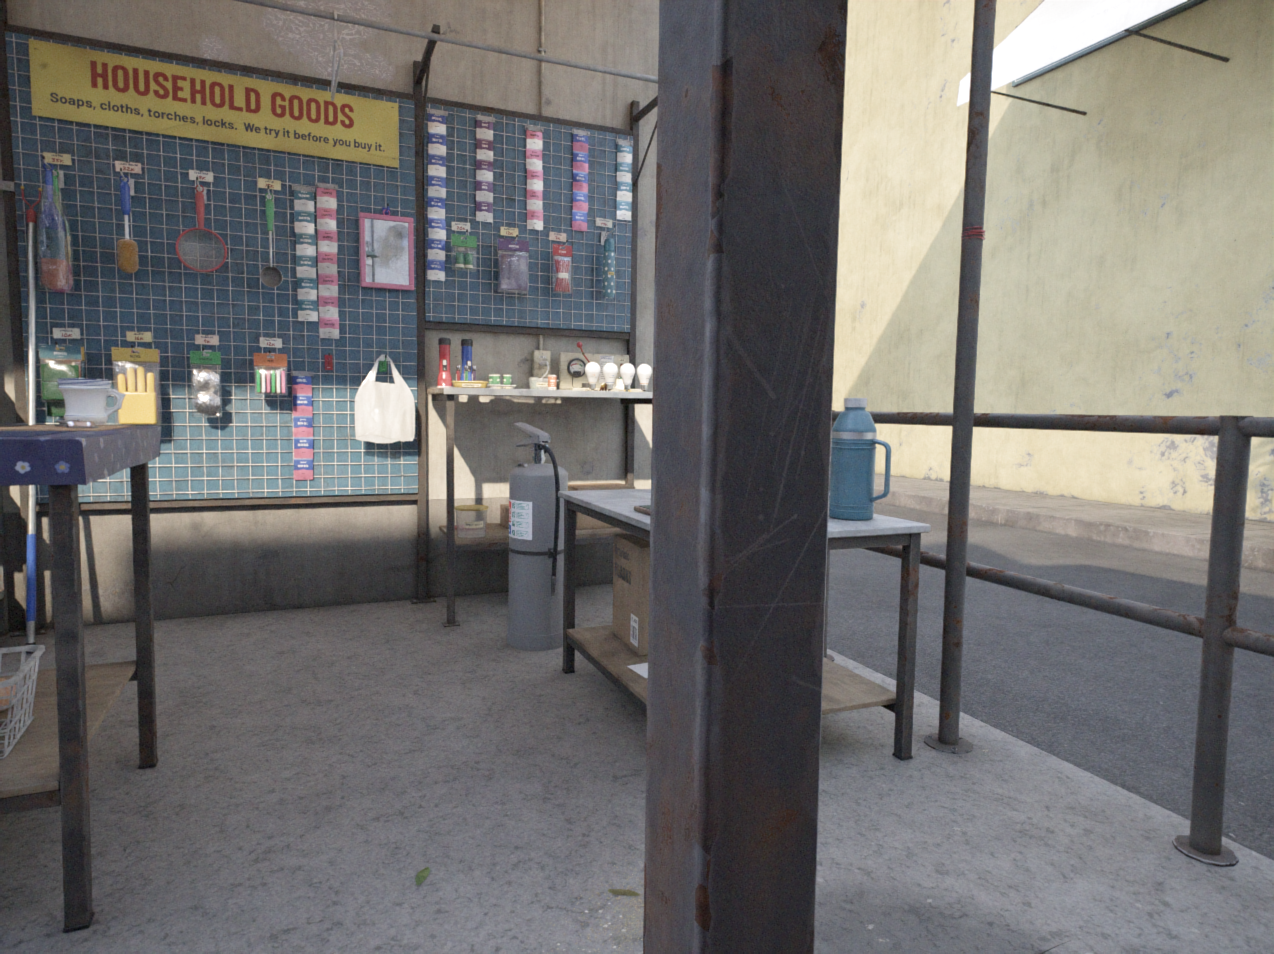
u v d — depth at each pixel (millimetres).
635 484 3637
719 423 144
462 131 3168
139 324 2798
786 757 156
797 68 144
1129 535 4870
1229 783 1777
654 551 168
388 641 2706
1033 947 1217
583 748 1883
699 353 147
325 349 3037
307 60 2976
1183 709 2214
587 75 3394
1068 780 1767
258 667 2427
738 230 142
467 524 2937
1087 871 1420
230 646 2631
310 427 3030
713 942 153
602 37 3406
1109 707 2216
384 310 3108
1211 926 1279
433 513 3291
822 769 1795
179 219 2819
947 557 1905
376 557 3217
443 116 3126
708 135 142
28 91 2629
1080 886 1375
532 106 3314
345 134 2994
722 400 144
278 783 1694
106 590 2865
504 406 3371
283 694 2206
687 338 152
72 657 1193
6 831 1503
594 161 3389
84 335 2736
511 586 2652
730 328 143
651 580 170
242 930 1227
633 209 3482
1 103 2610
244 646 2633
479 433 3339
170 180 2799
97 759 1801
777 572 152
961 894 1344
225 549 3002
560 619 2661
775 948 159
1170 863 1453
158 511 2907
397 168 3084
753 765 153
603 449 3562
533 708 2126
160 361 2831
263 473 2989
